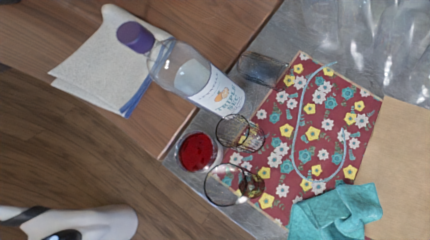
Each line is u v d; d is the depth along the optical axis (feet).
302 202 1.871
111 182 5.172
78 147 5.366
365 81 2.141
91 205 5.093
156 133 2.136
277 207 1.960
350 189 1.872
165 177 5.138
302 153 2.037
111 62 2.228
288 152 2.044
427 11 2.246
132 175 5.181
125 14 2.243
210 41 2.291
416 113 2.056
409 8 2.260
